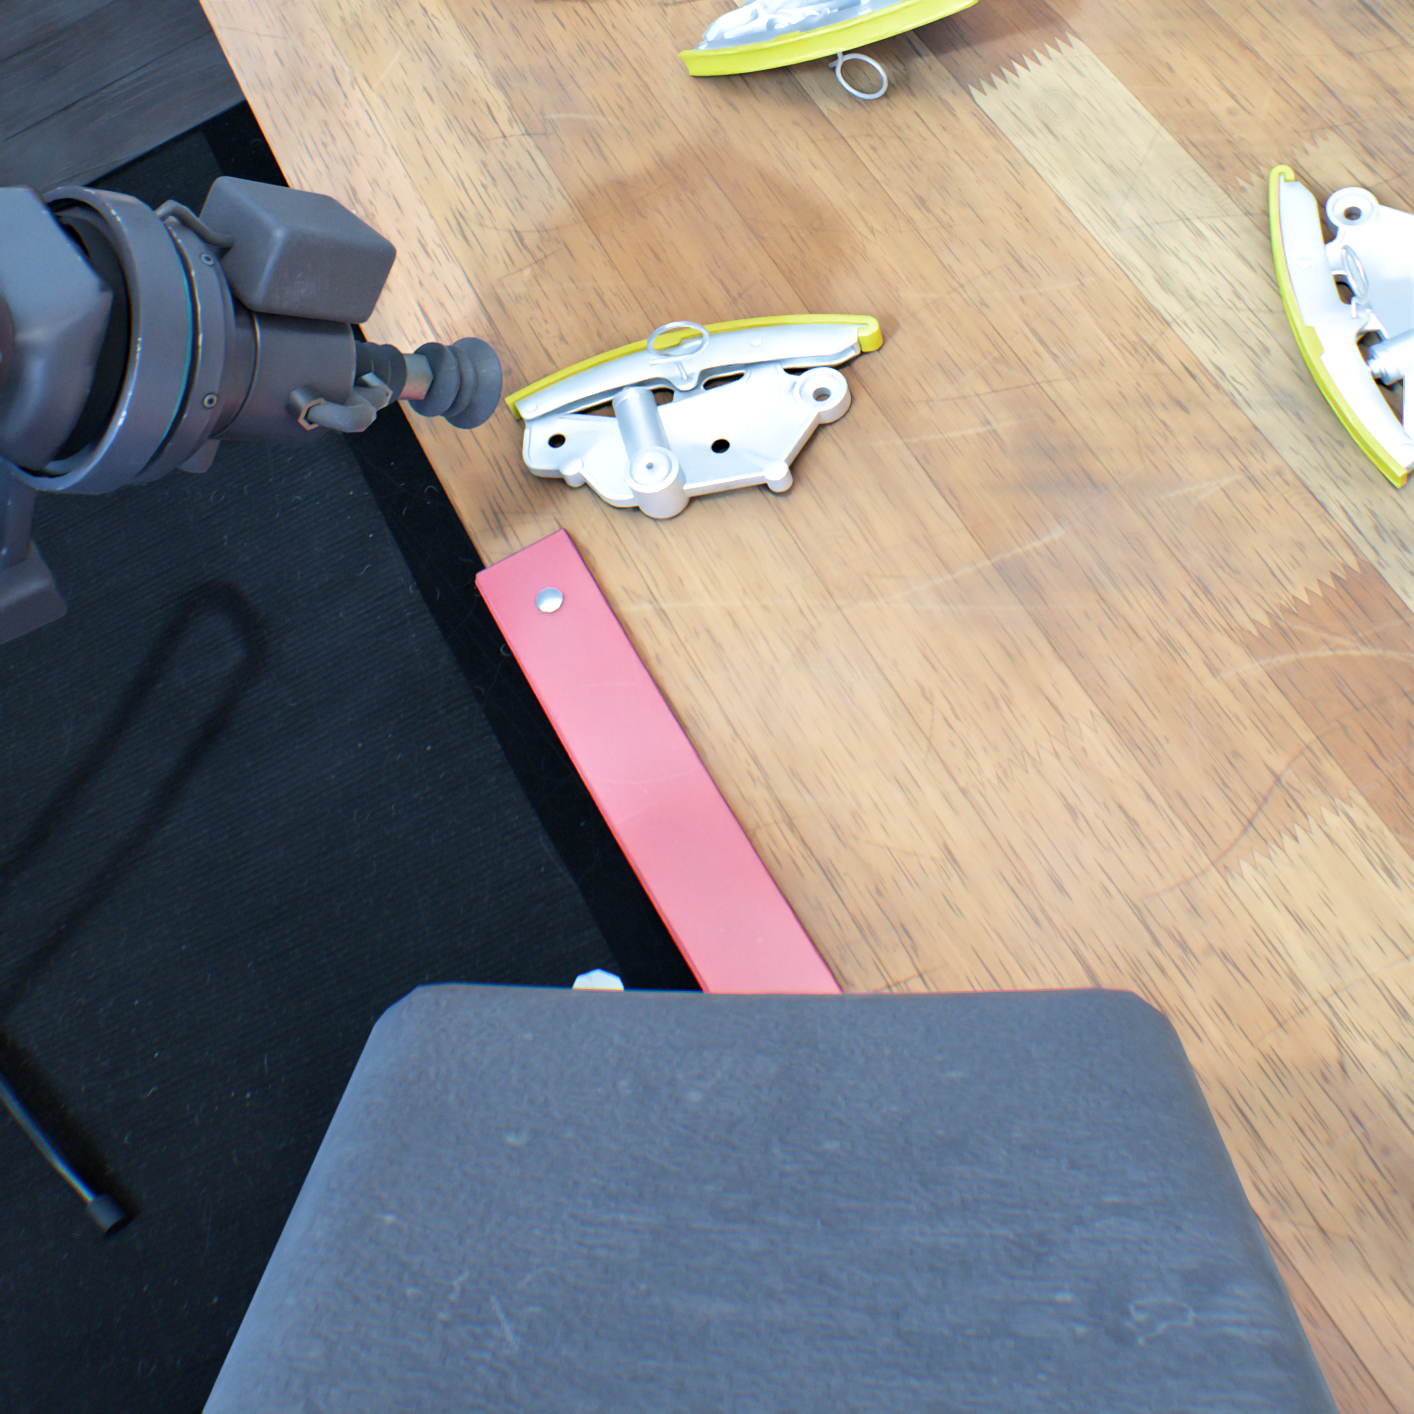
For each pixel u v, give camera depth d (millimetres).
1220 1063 427
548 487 566
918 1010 70
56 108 1904
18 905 1366
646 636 530
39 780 1433
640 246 615
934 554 530
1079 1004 70
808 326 574
